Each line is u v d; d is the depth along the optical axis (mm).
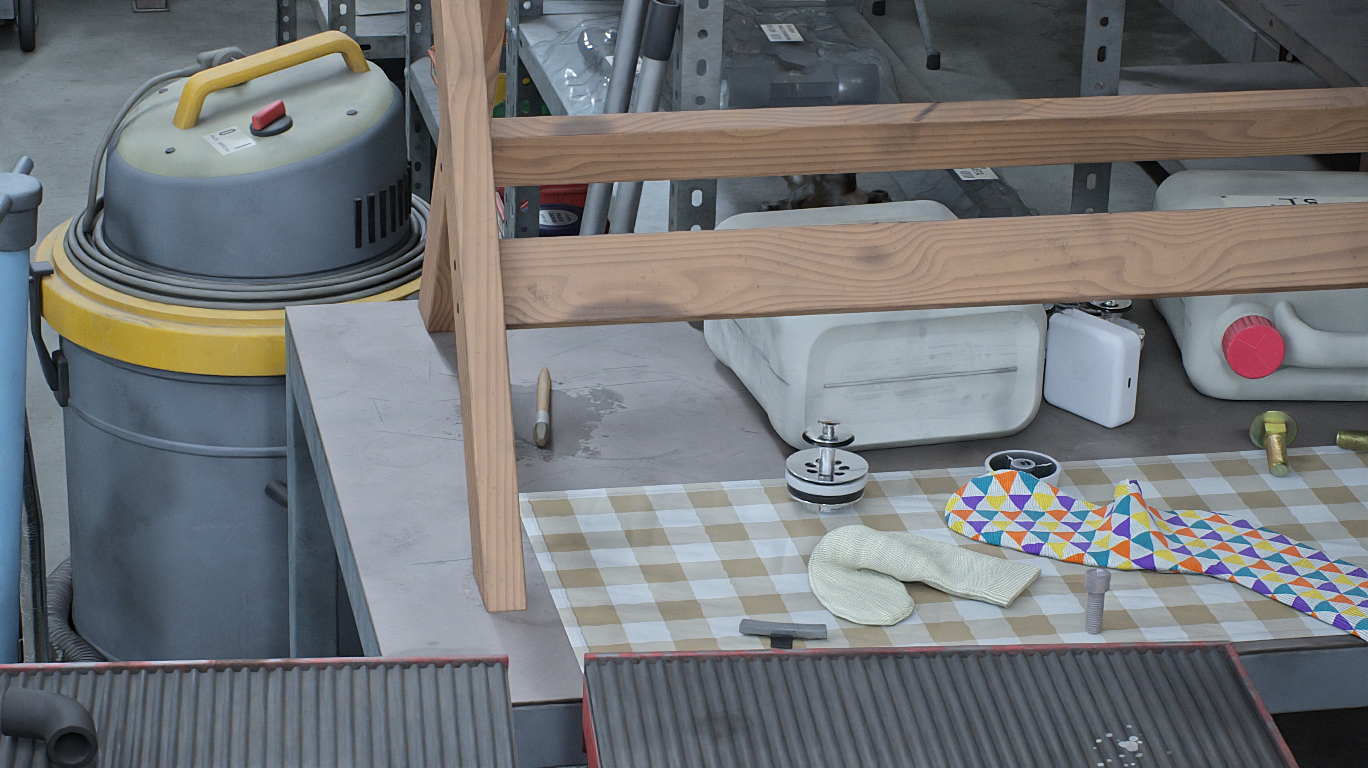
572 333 2923
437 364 2851
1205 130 2878
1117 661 2210
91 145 5581
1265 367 2765
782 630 2401
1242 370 2765
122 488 3374
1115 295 2580
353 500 2600
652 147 2778
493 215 2481
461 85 2493
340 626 3419
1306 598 2475
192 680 2142
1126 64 6165
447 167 2509
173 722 2090
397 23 4893
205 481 3331
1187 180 2945
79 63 5978
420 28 4874
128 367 3307
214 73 3350
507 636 2400
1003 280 2563
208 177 3277
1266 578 2504
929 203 2868
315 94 3376
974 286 2558
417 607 2437
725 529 2570
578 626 2416
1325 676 2440
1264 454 2731
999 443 2737
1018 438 2747
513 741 2089
